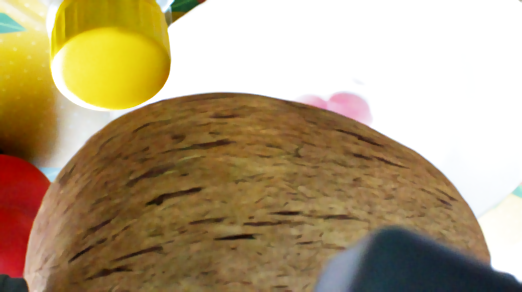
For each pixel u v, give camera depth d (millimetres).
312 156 266
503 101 573
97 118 561
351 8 521
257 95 291
